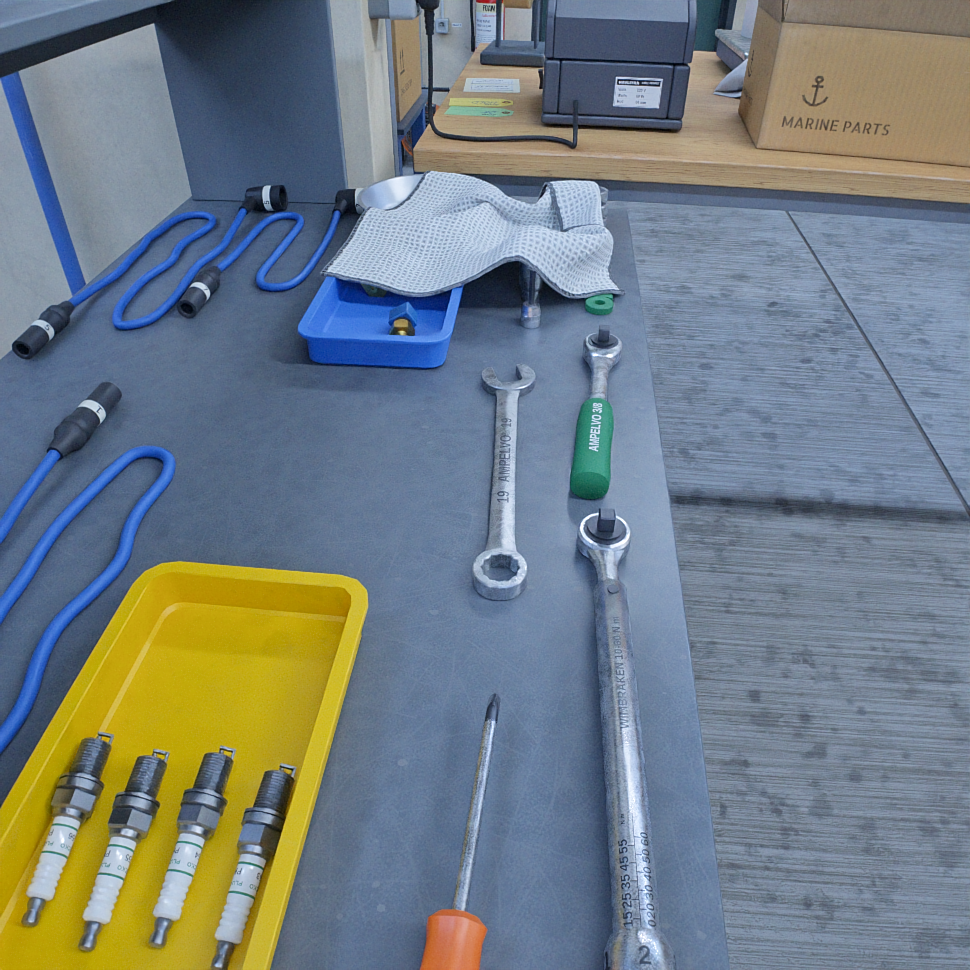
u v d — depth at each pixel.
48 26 0.342
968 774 1.219
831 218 3.256
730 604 1.514
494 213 0.775
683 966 0.270
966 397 2.133
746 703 1.332
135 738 0.336
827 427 2.003
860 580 1.567
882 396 2.128
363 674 0.371
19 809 0.282
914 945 1.014
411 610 0.403
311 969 0.268
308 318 0.599
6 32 0.315
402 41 1.637
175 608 0.396
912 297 2.647
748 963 1.001
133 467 0.496
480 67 1.305
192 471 0.493
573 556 0.436
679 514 1.725
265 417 0.542
